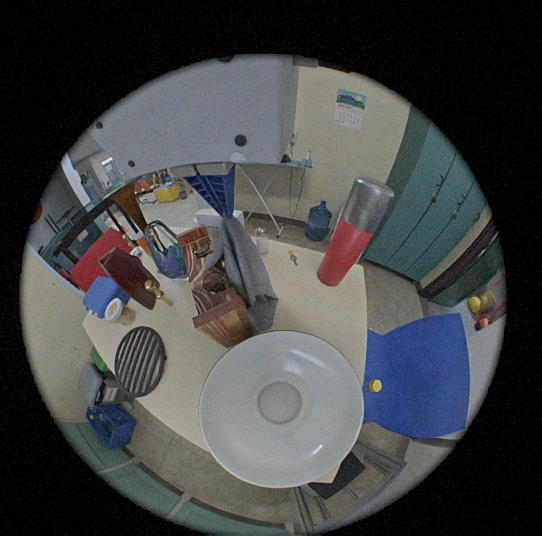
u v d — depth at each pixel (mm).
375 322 1040
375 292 1206
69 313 390
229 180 96
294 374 231
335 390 192
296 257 409
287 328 298
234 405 194
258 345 223
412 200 621
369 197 150
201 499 325
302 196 1401
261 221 1845
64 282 361
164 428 629
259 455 142
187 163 60
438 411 145
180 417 197
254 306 311
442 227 584
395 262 1151
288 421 193
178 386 231
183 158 55
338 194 1215
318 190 1269
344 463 371
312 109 563
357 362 251
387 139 511
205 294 200
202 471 483
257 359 230
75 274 368
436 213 549
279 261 403
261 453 145
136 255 427
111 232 525
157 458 477
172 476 411
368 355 517
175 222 2002
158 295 277
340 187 1140
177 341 282
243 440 158
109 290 272
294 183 1297
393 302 1139
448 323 235
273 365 234
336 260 279
